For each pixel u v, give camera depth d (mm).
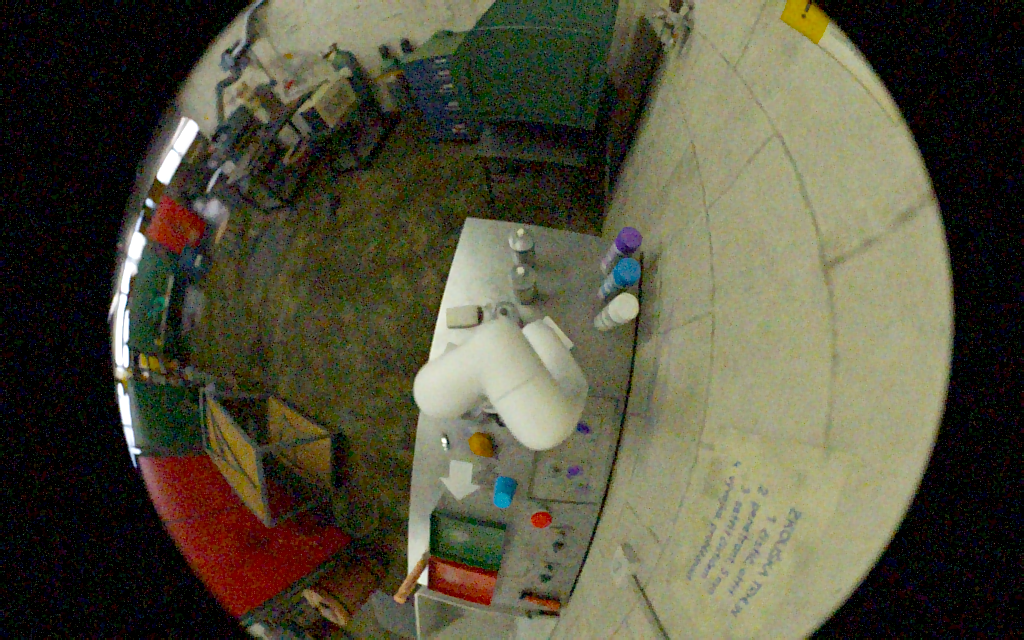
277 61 766
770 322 249
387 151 2031
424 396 288
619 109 1471
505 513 659
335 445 1504
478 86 763
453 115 1648
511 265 810
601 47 532
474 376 283
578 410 318
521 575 603
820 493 94
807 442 142
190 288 1919
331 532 1034
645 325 734
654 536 361
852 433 85
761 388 245
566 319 774
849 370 110
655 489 436
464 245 827
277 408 1394
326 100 1163
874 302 83
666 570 269
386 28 1002
